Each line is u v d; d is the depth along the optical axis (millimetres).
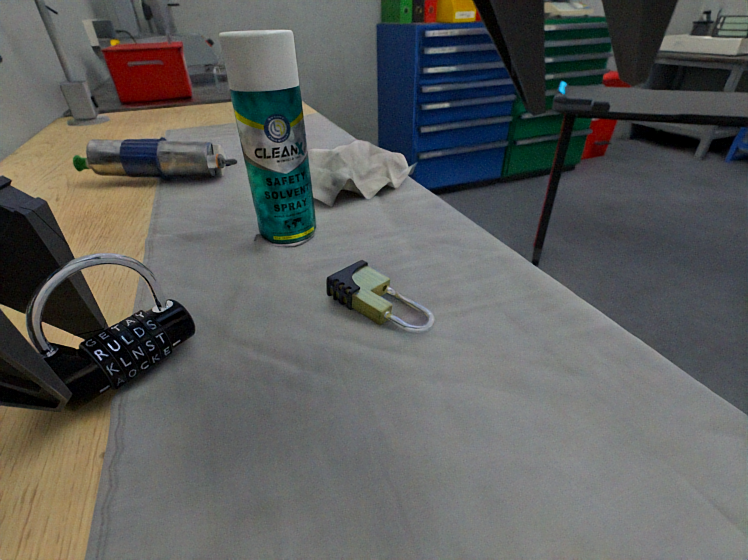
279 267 378
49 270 240
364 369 267
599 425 227
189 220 471
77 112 915
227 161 565
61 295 249
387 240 418
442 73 2280
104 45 1378
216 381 261
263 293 343
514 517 187
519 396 246
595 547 176
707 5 3406
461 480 203
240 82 324
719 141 3549
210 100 1158
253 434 228
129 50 1092
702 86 3574
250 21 2316
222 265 384
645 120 1494
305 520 188
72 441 228
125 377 249
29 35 983
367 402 245
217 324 310
